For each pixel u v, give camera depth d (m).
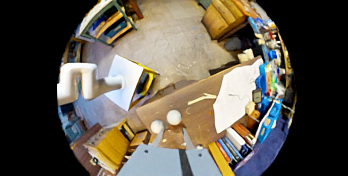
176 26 0.866
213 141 0.439
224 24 0.498
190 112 0.365
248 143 0.232
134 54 0.923
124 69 0.417
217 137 0.433
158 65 0.994
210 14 0.547
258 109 0.437
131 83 0.442
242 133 0.325
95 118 1.098
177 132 0.388
